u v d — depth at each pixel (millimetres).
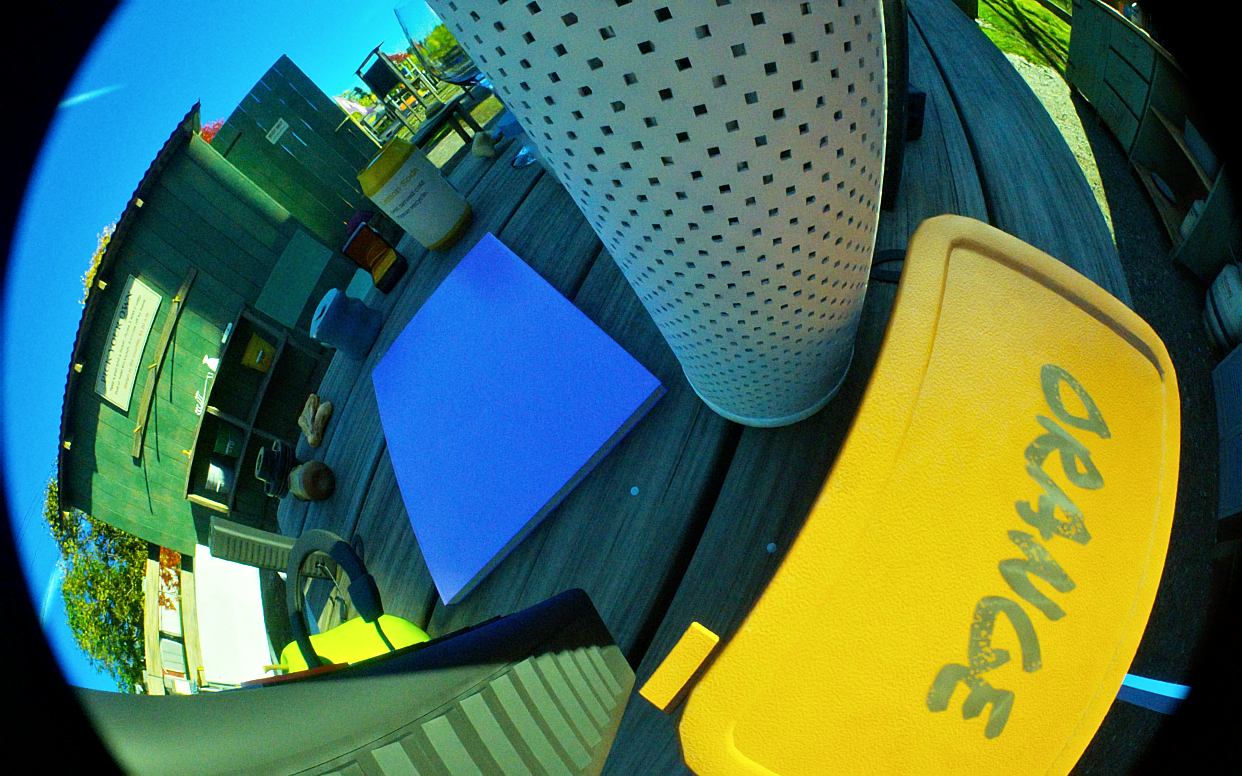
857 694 51
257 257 1703
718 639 75
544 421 185
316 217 2249
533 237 276
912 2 258
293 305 1167
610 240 68
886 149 129
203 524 1475
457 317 257
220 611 433
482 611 167
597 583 152
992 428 59
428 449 215
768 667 61
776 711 57
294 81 1422
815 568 66
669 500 155
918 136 167
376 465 258
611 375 180
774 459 144
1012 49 879
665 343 187
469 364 229
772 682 60
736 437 177
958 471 61
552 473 172
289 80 1382
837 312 75
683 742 59
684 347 99
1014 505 50
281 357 2079
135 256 733
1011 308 64
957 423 64
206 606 399
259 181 1671
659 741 110
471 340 238
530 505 169
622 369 179
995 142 141
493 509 177
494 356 221
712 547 140
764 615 67
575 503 172
